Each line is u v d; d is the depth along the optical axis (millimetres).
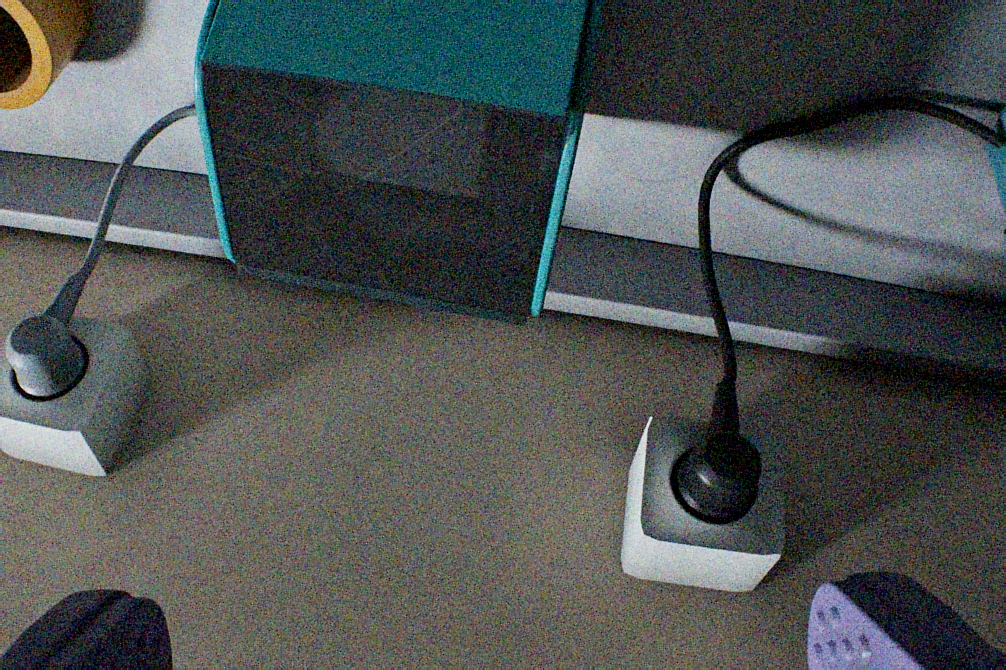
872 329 509
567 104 267
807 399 501
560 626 411
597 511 450
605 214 527
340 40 269
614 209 522
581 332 518
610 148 486
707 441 396
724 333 445
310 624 402
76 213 520
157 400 469
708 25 413
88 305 504
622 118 468
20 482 431
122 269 522
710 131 465
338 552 426
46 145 543
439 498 448
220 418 465
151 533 422
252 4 270
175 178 543
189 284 519
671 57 432
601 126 474
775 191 491
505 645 404
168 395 471
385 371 492
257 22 269
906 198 477
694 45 424
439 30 270
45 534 415
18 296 504
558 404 487
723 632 414
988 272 510
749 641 412
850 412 497
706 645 410
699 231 475
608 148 486
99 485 435
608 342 515
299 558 422
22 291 507
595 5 274
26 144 545
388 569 422
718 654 407
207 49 268
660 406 491
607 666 401
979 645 74
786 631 416
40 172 540
